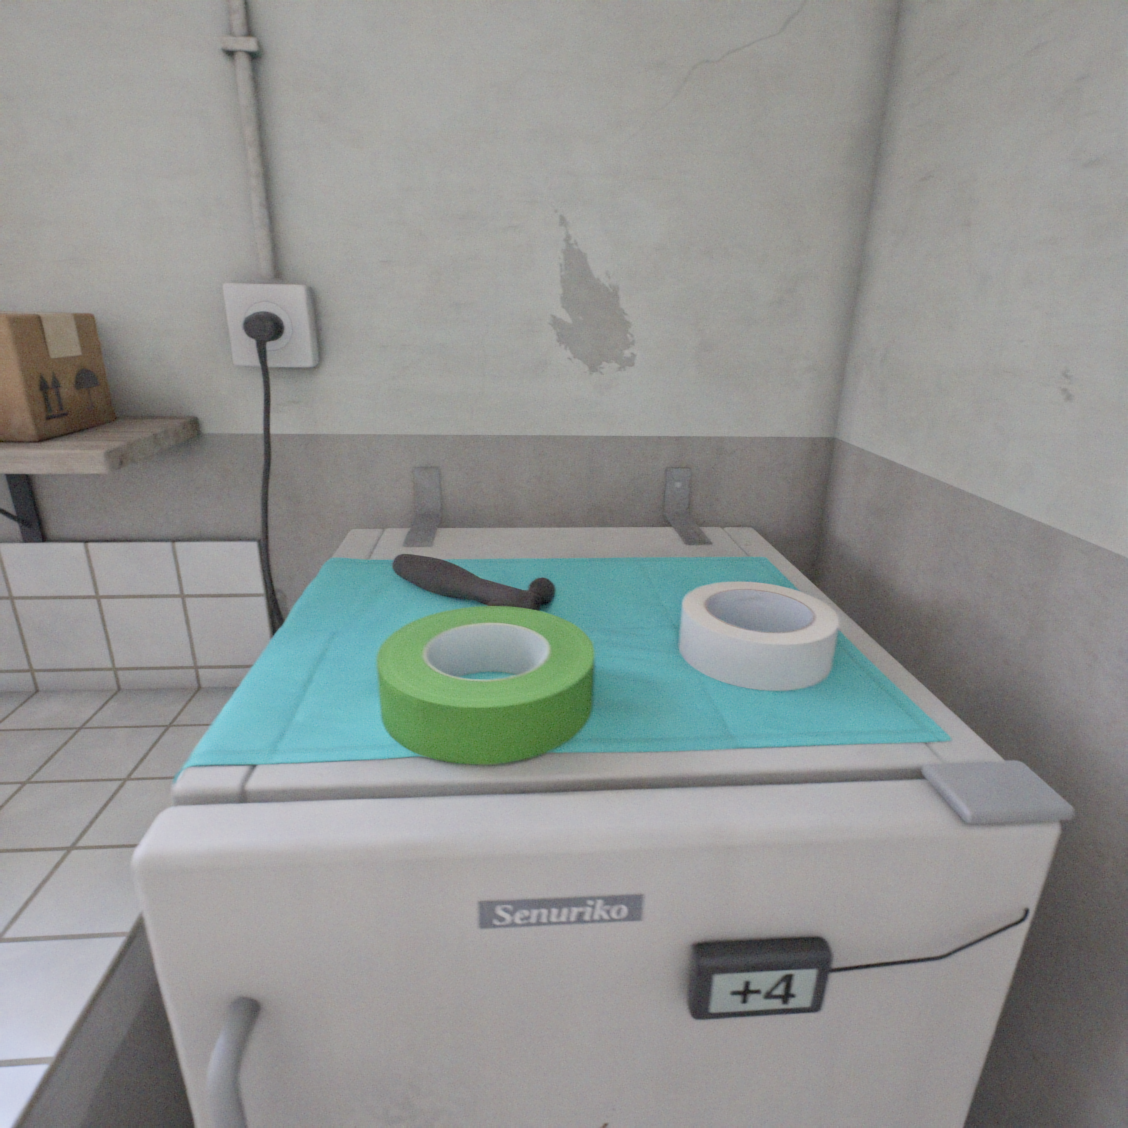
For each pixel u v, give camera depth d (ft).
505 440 2.767
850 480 2.741
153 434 2.306
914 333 2.300
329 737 1.385
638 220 2.529
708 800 1.238
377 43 2.283
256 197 2.355
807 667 1.582
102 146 2.322
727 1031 1.325
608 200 2.498
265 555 2.546
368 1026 1.246
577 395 2.729
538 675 1.378
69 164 2.332
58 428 2.186
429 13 2.266
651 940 1.228
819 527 3.004
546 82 2.358
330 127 2.354
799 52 2.386
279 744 1.361
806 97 2.435
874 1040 1.368
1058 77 1.691
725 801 1.236
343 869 1.121
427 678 1.359
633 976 1.255
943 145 2.139
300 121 2.341
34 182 2.342
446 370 2.657
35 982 1.703
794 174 2.517
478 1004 1.249
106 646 2.901
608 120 2.412
